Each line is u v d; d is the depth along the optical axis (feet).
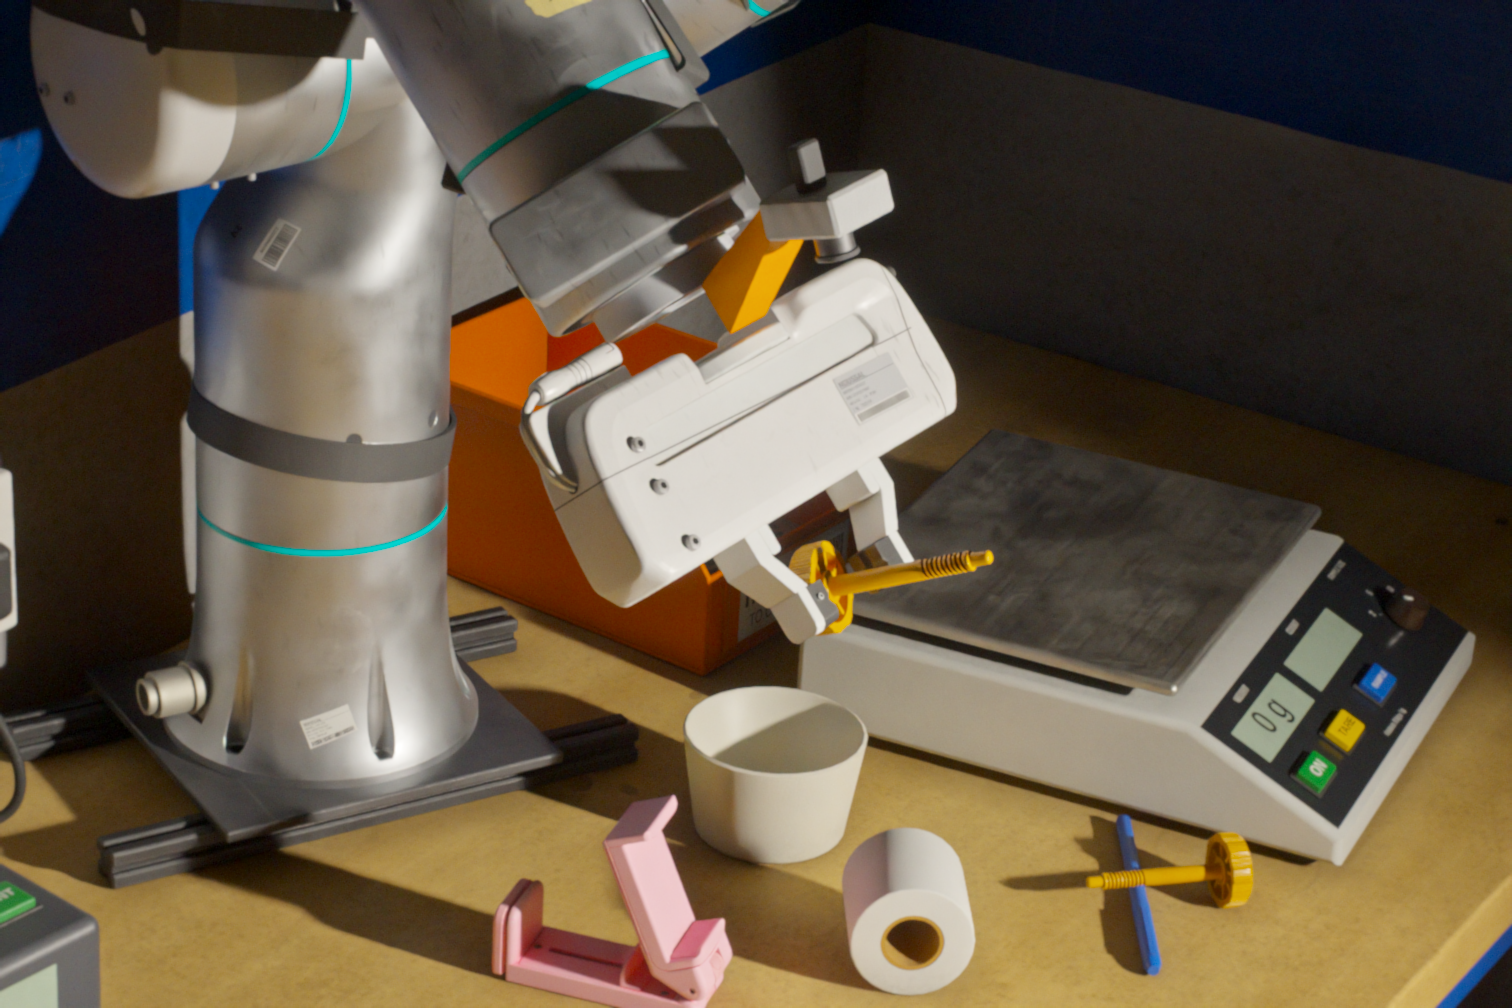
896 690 5.971
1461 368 7.247
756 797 5.612
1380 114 7.157
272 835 5.631
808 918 5.550
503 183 4.411
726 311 4.426
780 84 7.525
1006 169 7.699
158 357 6.019
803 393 4.526
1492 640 6.570
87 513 5.976
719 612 6.234
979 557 4.447
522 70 4.366
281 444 5.457
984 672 5.889
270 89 5.103
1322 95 7.215
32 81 5.562
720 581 6.206
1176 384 7.640
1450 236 7.161
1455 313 7.212
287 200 5.392
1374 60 7.125
